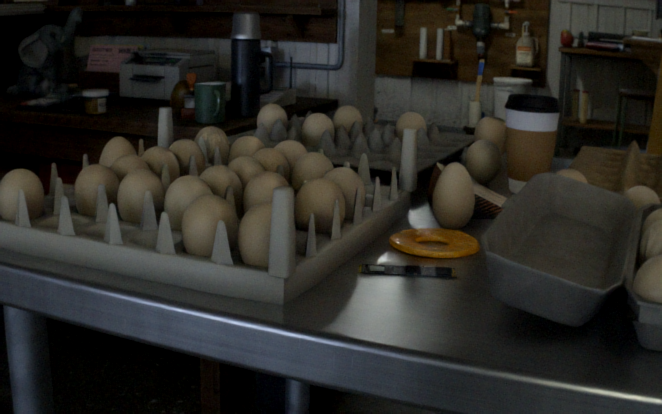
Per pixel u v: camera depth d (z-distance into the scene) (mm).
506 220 629
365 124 1173
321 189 685
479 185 909
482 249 729
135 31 2907
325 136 1045
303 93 2710
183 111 2145
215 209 617
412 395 520
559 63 6535
